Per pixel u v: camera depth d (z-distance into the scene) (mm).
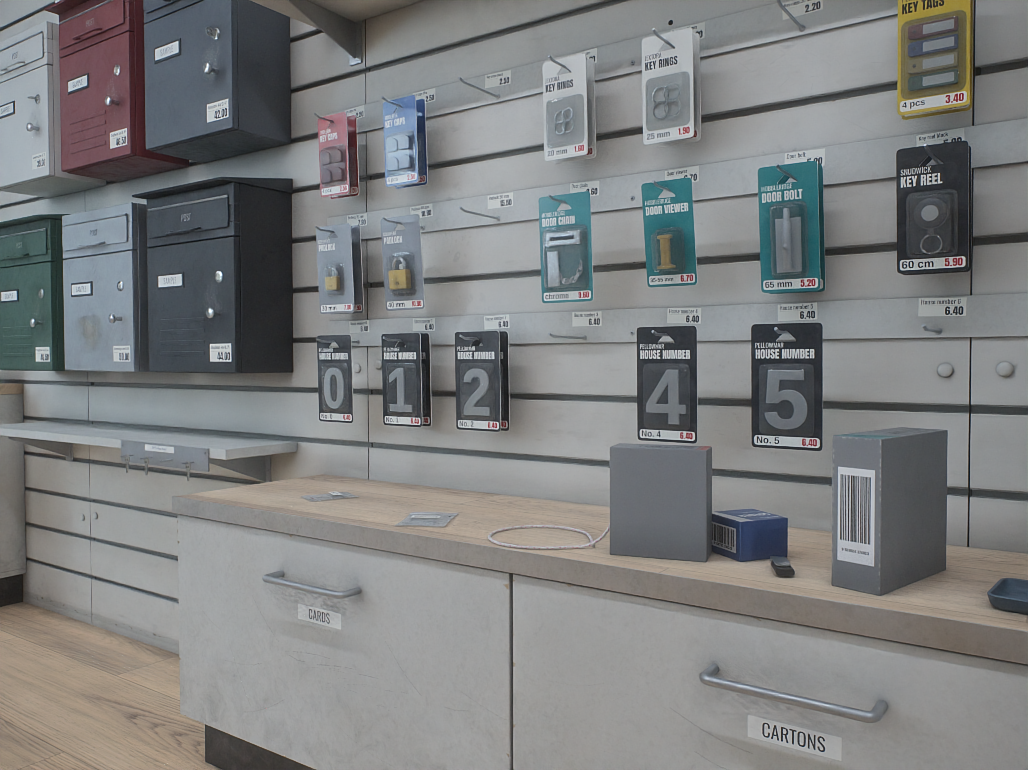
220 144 1687
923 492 854
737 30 1148
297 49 1666
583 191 1293
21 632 2109
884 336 1050
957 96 947
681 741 878
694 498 932
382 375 1466
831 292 1089
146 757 1445
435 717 1074
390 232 1447
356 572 1150
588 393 1302
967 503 1005
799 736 807
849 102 1071
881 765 765
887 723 761
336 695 1179
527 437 1370
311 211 1653
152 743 1498
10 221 2019
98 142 1837
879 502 795
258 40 1613
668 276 1169
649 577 889
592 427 1299
